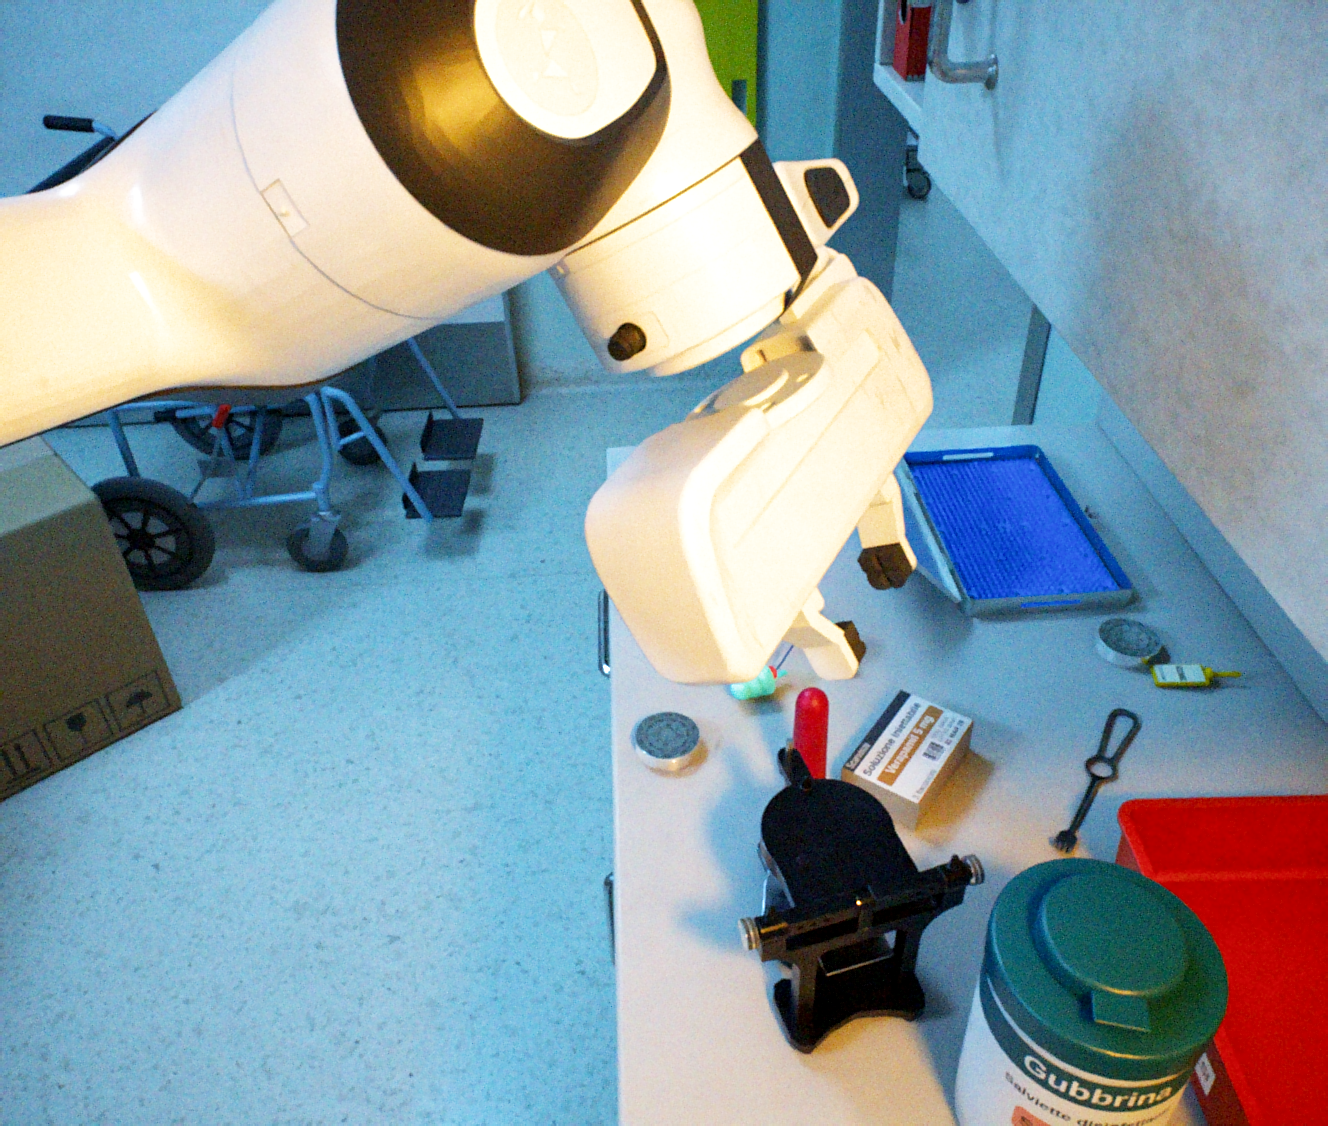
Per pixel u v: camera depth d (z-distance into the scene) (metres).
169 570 2.457
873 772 0.784
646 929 0.719
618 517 0.357
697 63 0.350
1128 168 0.469
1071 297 0.537
